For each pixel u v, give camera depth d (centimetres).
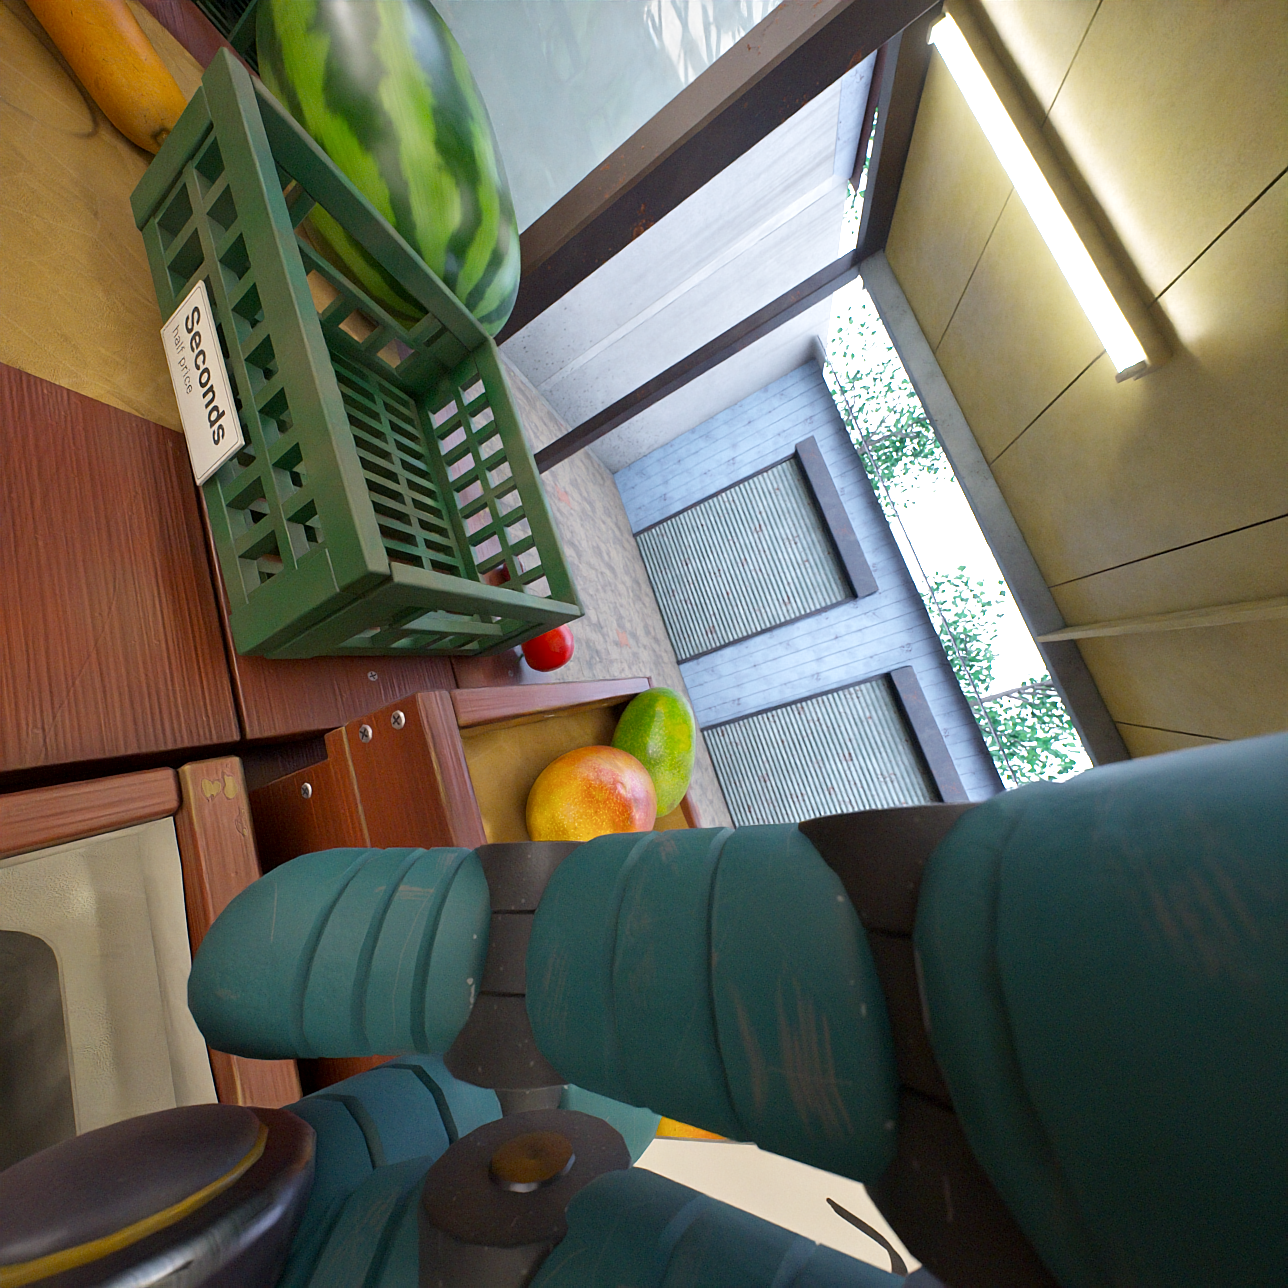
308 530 27.1
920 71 131.2
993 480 171.7
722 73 47.4
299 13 28.8
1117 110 88.6
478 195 34.1
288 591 19.3
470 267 36.2
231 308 20.9
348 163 30.3
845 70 47.9
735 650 457.0
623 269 287.0
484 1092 6.6
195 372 21.5
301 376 18.6
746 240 294.7
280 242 19.1
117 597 18.4
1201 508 101.3
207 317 21.0
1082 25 89.0
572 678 236.1
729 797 454.8
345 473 17.9
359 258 34.0
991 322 143.0
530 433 309.4
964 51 112.3
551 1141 5.3
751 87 46.7
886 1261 10.8
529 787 27.4
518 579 37.7
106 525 18.9
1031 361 133.1
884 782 400.4
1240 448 89.6
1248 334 81.8
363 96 29.3
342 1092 5.8
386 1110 5.6
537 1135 5.4
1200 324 88.4
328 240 33.8
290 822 20.5
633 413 236.7
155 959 16.9
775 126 50.7
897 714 396.4
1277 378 80.1
